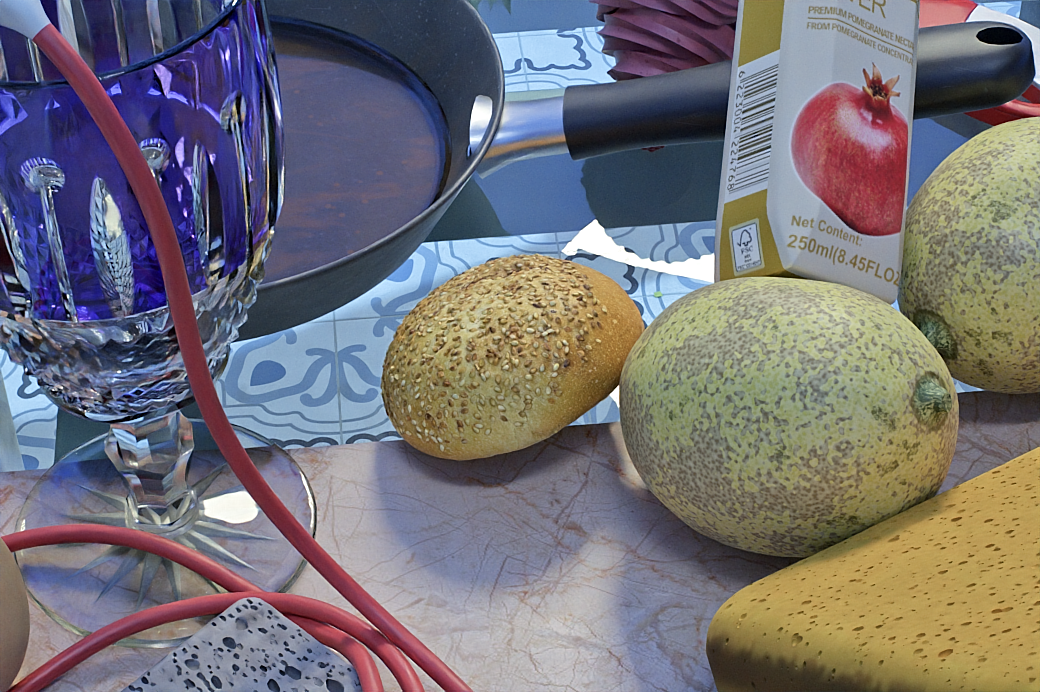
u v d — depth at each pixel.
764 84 0.568
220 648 0.513
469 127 0.663
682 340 0.526
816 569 0.492
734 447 0.510
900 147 0.568
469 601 0.549
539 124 0.639
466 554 0.561
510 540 0.564
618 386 0.570
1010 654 0.401
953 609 0.435
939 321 0.567
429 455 0.588
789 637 0.457
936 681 0.405
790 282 0.530
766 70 0.569
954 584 0.450
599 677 0.530
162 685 0.504
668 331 0.533
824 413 0.501
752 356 0.510
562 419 0.558
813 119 0.556
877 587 0.465
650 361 0.532
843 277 0.553
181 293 0.443
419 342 0.569
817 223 0.547
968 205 0.560
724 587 0.551
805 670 0.446
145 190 0.422
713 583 0.552
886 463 0.504
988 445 0.587
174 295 0.443
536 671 0.532
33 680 0.524
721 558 0.558
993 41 0.613
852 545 0.502
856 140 0.560
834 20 0.563
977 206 0.559
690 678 0.529
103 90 0.413
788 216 0.548
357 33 0.718
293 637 0.515
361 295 0.632
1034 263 0.552
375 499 0.576
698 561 0.558
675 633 0.540
